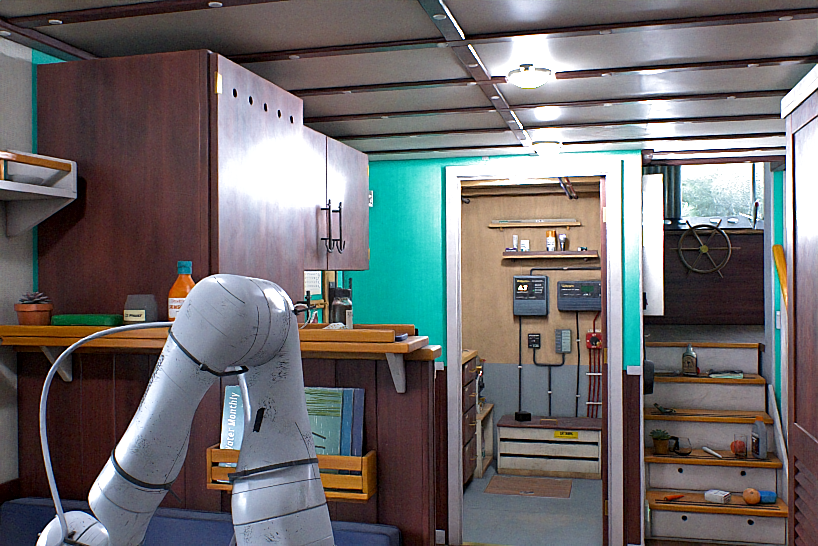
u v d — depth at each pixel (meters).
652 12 1.777
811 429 2.234
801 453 2.322
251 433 0.788
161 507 1.770
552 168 3.902
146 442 0.785
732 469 4.214
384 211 4.133
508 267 5.832
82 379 1.830
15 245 1.876
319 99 2.655
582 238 5.697
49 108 1.937
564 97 2.652
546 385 5.764
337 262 3.074
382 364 1.647
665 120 3.046
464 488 5.095
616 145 3.685
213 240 1.839
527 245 5.684
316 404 1.661
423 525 1.624
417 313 4.090
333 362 1.675
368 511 1.656
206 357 0.753
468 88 2.512
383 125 3.138
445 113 2.849
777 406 4.496
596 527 4.295
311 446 0.781
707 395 4.684
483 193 5.554
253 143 2.019
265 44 2.007
